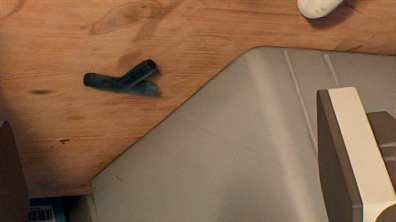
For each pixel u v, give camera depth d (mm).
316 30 606
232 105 613
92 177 798
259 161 587
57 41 518
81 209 896
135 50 560
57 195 825
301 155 570
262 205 584
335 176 128
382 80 662
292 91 595
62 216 870
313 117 595
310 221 549
